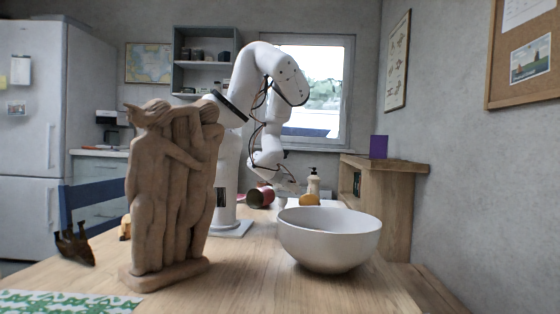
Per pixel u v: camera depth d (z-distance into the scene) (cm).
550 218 77.2
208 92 266.0
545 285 77.7
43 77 218.2
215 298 53.7
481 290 104.0
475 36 115.9
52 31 216.5
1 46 219.7
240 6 273.9
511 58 92.6
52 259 66.4
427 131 155.3
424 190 155.2
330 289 59.2
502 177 96.3
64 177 226.8
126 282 56.5
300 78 85.8
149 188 55.5
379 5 265.1
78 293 52.7
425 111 159.2
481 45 111.6
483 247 104.1
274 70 80.2
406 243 169.3
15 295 51.2
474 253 109.1
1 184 223.6
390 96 218.9
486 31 109.0
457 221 121.8
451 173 128.6
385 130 233.1
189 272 61.0
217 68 270.6
